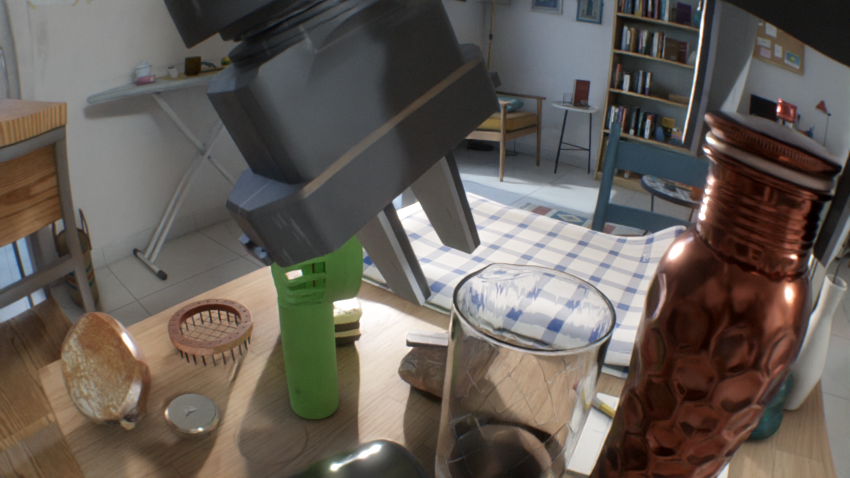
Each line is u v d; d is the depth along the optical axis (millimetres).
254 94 133
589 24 3741
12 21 1226
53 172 554
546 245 707
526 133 3813
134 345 335
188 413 346
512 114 3633
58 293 1695
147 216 2201
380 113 162
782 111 444
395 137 165
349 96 153
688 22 3143
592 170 4114
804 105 2803
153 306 1767
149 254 2071
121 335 327
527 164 4109
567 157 4232
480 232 735
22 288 499
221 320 491
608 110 3631
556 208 3145
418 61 167
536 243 711
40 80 1416
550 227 761
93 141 1806
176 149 2249
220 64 2312
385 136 163
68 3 1400
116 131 1910
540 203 3212
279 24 139
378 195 166
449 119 180
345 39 145
